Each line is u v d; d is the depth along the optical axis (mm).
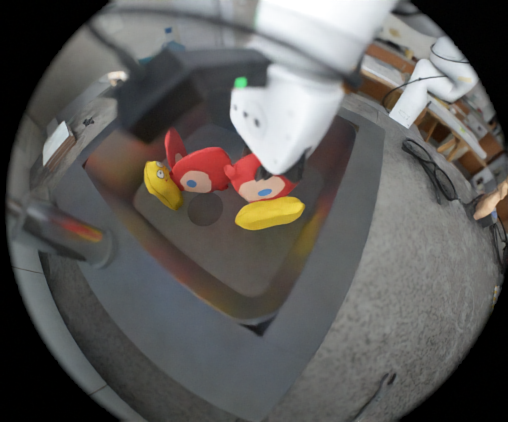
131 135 58
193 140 419
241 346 110
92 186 172
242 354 107
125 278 127
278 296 159
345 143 256
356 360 101
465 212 170
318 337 113
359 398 80
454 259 136
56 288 107
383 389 77
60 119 447
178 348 105
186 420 69
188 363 99
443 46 125
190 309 122
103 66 638
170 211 331
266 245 307
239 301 202
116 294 119
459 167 1483
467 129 553
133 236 147
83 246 98
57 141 196
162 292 126
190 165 244
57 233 71
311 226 230
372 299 127
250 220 270
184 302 124
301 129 107
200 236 311
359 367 97
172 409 73
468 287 115
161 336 108
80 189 170
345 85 1284
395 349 100
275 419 76
